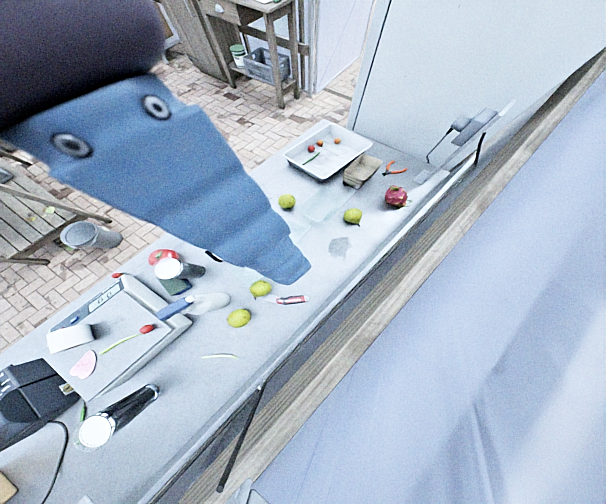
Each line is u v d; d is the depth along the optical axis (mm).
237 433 503
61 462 465
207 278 607
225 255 77
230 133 1996
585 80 510
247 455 271
